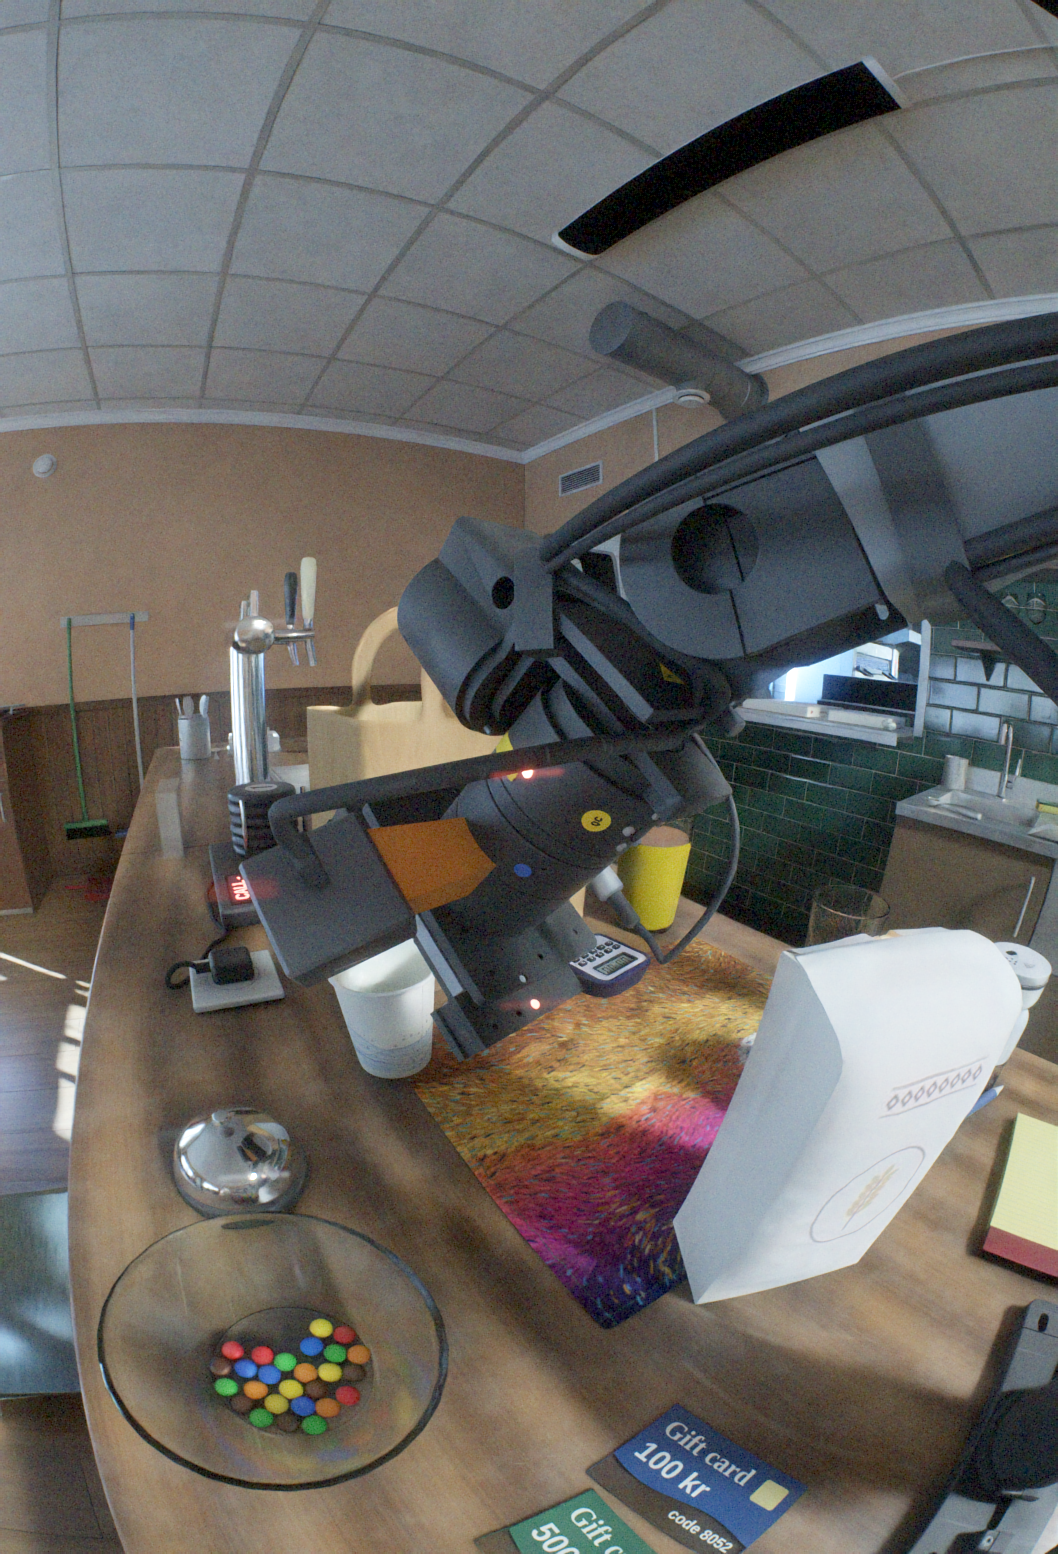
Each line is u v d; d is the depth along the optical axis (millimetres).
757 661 135
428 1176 278
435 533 3397
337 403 2624
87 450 2252
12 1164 861
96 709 2640
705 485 76
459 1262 215
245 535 2845
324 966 151
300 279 1420
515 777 177
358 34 328
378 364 2194
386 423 2965
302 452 2863
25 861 2191
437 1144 305
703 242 1111
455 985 203
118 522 2469
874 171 521
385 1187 267
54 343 1414
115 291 1215
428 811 247
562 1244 225
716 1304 172
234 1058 372
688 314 1588
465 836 193
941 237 650
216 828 940
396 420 2920
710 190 842
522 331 1887
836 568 96
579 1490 79
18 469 2075
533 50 399
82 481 2295
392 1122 323
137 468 2432
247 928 587
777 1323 151
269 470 2803
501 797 183
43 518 2241
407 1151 298
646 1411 117
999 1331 83
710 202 900
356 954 157
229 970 449
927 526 73
